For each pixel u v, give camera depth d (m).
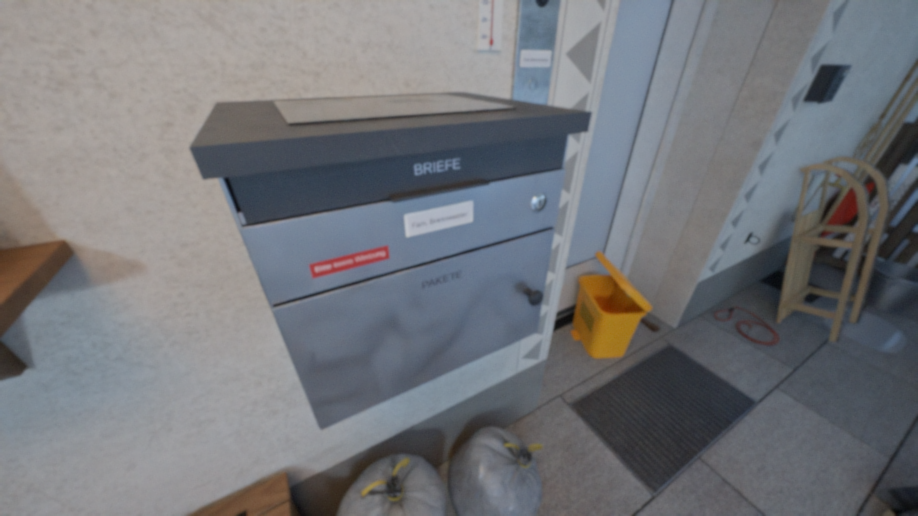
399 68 0.567
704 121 1.568
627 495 1.219
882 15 1.392
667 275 1.934
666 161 1.768
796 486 1.248
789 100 1.333
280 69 0.488
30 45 0.369
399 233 0.373
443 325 0.484
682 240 1.805
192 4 0.415
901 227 2.441
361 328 0.410
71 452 0.596
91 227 0.466
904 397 1.582
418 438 1.142
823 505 1.195
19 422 0.534
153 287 0.538
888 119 2.143
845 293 1.733
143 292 0.535
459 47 0.600
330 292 0.366
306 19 0.476
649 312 2.107
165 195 0.491
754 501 1.204
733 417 1.490
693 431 1.449
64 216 0.448
